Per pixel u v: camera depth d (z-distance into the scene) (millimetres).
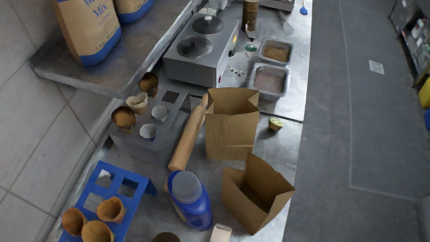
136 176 714
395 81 2405
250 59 1203
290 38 1316
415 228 1459
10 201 498
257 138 933
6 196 485
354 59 2601
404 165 1785
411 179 1702
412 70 2536
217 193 804
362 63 2565
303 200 1663
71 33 419
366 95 2268
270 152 896
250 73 1143
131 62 493
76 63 498
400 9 2883
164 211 764
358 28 3017
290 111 1010
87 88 478
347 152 1889
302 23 1416
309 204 1643
